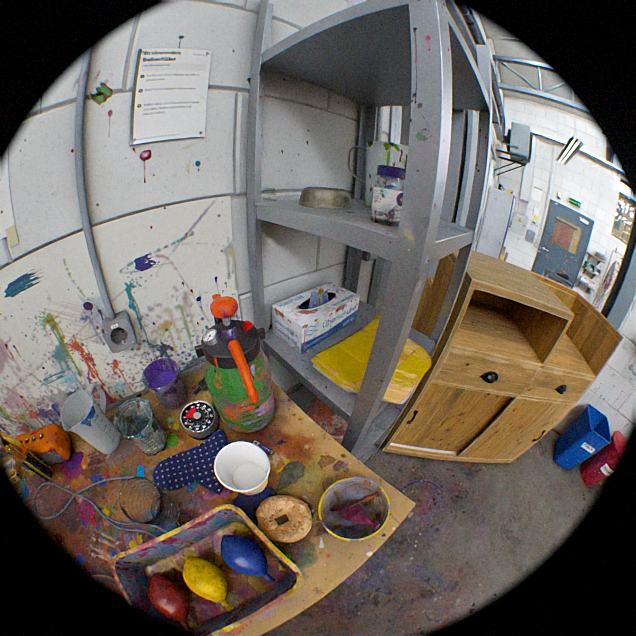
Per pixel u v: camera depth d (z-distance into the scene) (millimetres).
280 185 500
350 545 235
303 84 375
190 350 523
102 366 359
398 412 853
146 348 432
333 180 599
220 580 142
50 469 185
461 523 675
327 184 592
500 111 1732
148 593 81
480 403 807
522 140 1856
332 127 499
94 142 189
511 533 497
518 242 3481
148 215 329
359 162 612
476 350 661
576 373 503
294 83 361
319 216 325
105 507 199
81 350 312
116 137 214
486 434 842
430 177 184
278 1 174
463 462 1006
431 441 1042
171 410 438
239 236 495
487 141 331
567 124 1319
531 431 733
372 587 468
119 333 353
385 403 471
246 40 229
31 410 217
